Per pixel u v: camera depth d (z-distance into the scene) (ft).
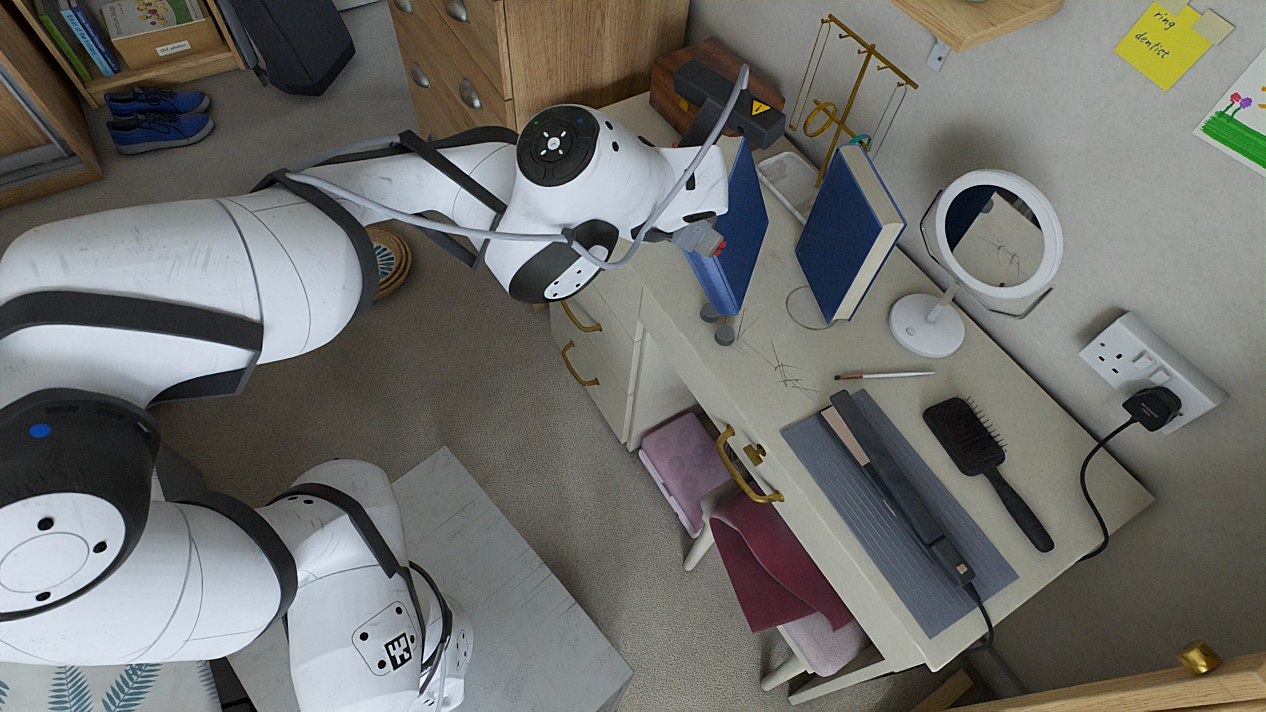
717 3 4.574
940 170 3.578
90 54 7.439
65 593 1.178
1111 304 3.085
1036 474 3.275
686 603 5.264
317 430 5.853
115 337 1.224
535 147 1.779
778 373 3.494
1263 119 2.351
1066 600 4.097
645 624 5.166
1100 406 3.349
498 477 5.717
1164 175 2.684
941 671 5.110
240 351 1.391
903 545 3.041
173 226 1.296
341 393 6.051
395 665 1.946
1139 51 2.579
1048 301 3.352
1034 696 3.435
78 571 1.158
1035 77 2.954
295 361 6.196
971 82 3.220
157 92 7.550
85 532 1.140
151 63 7.806
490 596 3.207
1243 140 2.422
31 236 1.207
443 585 3.221
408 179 1.888
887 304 3.770
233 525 1.725
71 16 7.105
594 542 5.473
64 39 7.228
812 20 3.911
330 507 2.030
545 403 6.108
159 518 1.574
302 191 1.522
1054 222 2.792
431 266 6.853
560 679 3.037
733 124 2.234
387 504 2.219
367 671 1.897
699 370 3.684
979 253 3.165
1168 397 2.893
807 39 4.005
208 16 7.758
